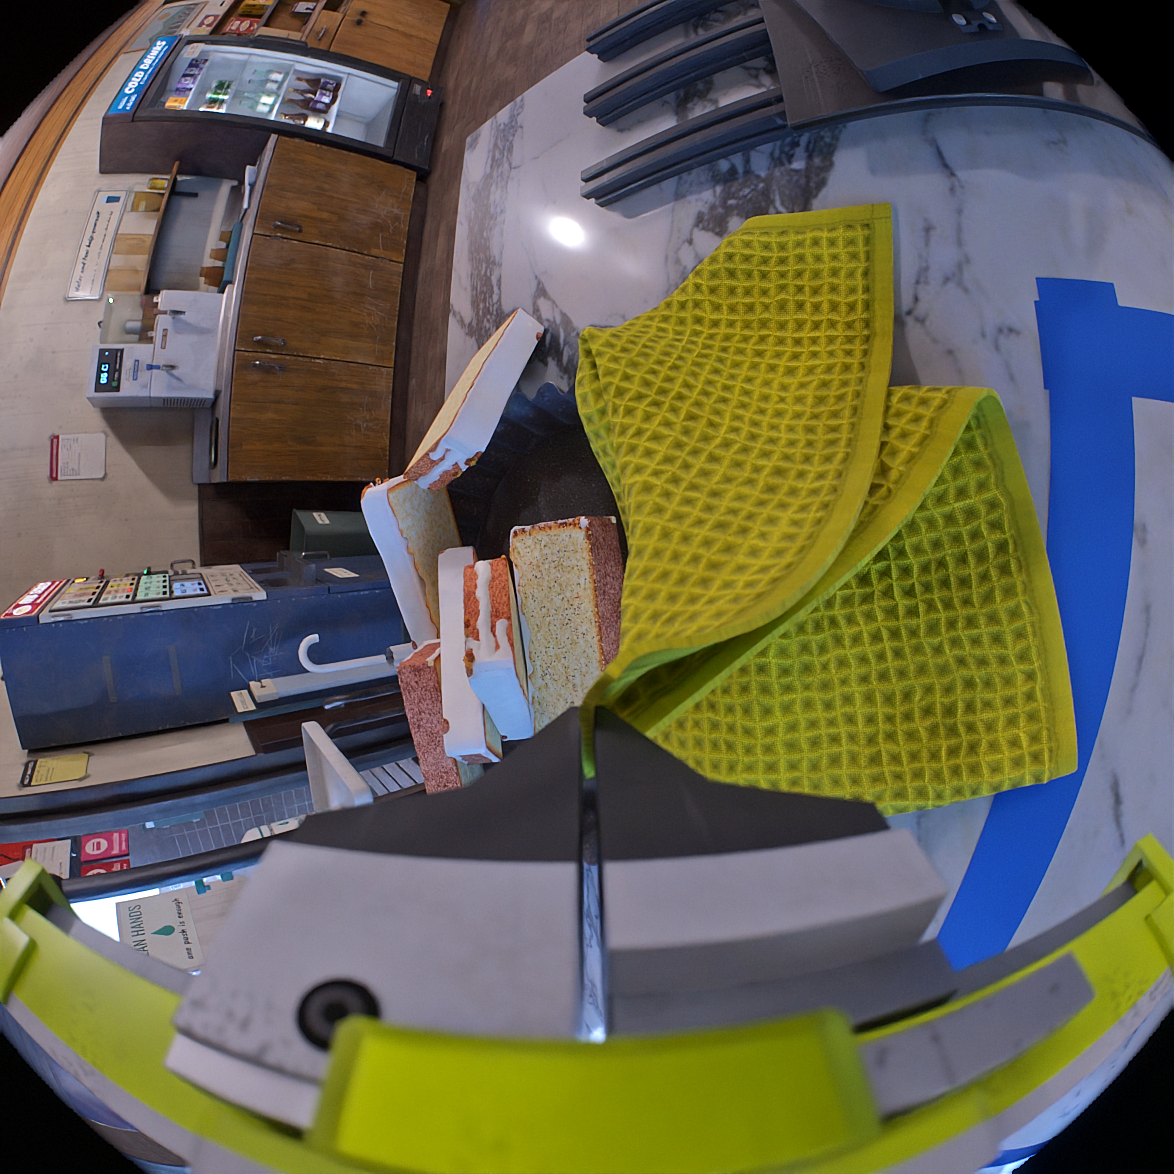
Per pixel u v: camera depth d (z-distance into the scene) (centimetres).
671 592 14.9
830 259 17.9
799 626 18.6
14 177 75.2
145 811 89.9
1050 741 13.2
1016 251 12.4
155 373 160.7
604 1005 5.5
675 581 15.2
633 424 19.6
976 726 15.3
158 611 109.8
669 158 21.1
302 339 185.9
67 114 80.0
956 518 16.0
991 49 7.1
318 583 147.4
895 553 17.9
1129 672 11.4
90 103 89.6
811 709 18.4
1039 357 12.9
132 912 40.1
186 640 116.0
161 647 111.1
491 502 36.9
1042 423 13.3
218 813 233.0
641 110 23.6
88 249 137.1
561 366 30.6
